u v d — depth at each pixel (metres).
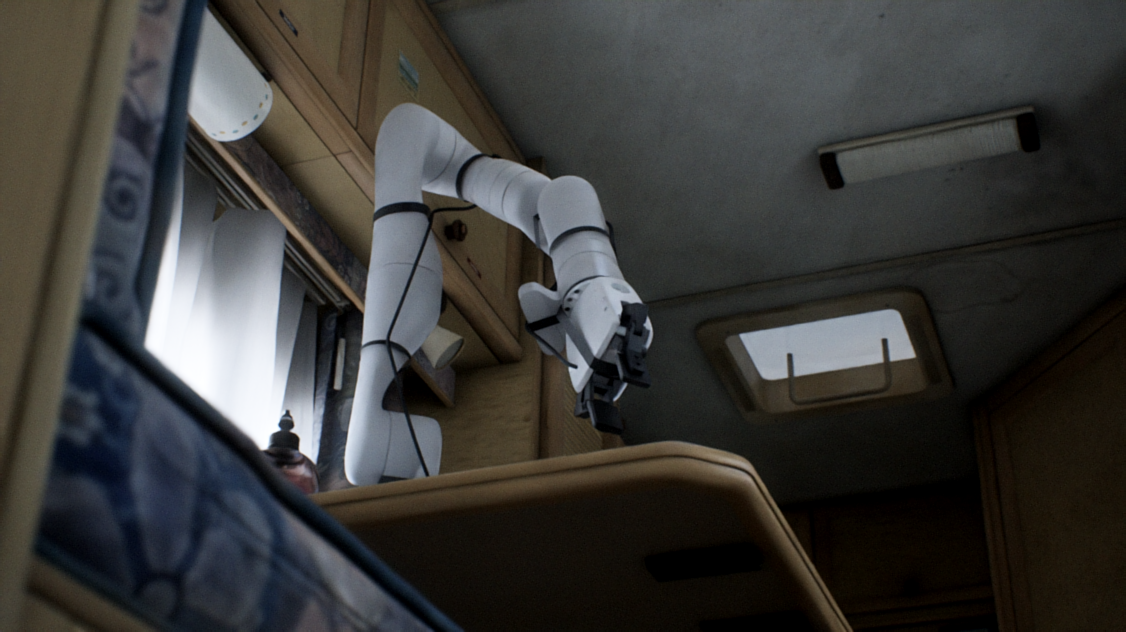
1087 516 3.353
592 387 1.685
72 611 0.529
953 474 4.134
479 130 2.837
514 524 1.310
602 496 1.262
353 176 2.366
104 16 0.605
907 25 2.712
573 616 1.479
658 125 2.950
